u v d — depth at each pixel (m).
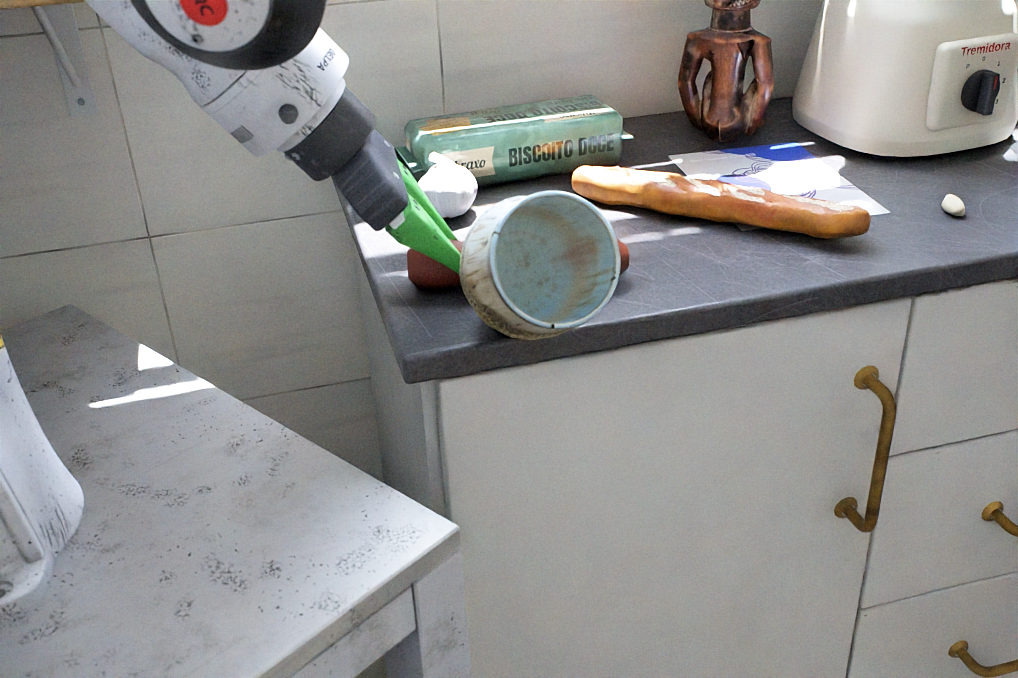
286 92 0.621
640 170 0.938
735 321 0.723
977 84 0.887
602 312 0.709
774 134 1.006
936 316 0.790
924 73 0.895
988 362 0.827
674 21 1.039
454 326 0.700
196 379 0.758
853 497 0.861
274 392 1.122
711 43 0.953
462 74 1.008
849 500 0.858
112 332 0.826
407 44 0.981
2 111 0.916
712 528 0.836
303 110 0.628
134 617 0.550
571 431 0.750
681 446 0.785
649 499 0.802
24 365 0.786
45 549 0.582
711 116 0.983
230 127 0.641
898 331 0.787
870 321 0.775
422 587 0.594
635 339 0.708
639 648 0.882
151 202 0.989
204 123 0.966
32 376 0.772
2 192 0.949
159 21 0.502
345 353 1.122
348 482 0.643
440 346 0.678
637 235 0.816
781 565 0.878
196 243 1.020
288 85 0.620
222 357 1.086
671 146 0.989
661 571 0.844
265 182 1.008
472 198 0.845
